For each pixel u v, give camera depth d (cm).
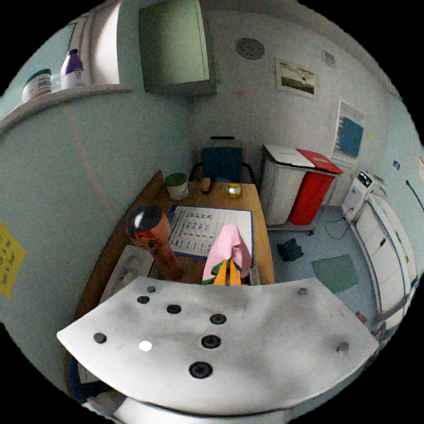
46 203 16.0
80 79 13.7
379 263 50.0
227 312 5.7
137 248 36.3
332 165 84.7
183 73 37.9
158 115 61.5
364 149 80.0
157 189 66.3
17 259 6.8
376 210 67.0
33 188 12.2
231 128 121.8
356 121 64.1
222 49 63.5
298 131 106.1
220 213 52.3
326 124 88.1
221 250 18.7
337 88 51.3
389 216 58.1
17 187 8.0
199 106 110.2
